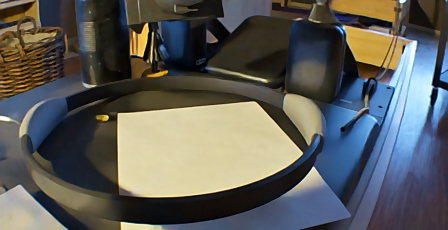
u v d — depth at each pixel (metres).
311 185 0.346
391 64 1.532
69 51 2.801
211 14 0.432
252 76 0.659
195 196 0.254
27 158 0.297
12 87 1.482
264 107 0.531
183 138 0.431
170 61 0.761
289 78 0.607
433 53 3.322
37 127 0.380
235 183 0.346
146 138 0.428
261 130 0.453
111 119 0.479
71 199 0.259
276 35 0.738
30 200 0.280
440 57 1.687
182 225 0.286
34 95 0.570
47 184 0.271
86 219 0.287
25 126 0.354
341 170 0.373
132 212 0.249
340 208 0.313
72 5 3.019
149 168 0.367
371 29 3.234
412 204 1.026
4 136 0.420
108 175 0.353
